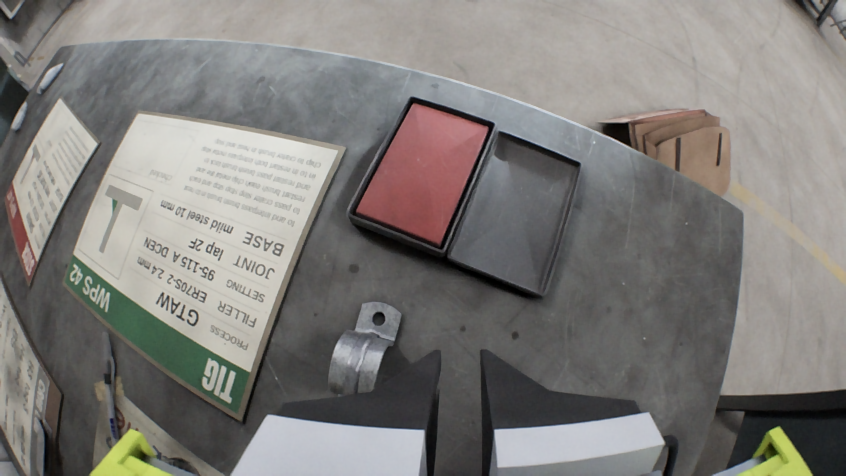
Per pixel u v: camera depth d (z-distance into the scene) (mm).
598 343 236
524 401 87
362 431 75
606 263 251
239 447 227
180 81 335
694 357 225
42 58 1912
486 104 294
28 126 381
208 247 270
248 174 286
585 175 272
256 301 255
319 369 242
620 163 273
